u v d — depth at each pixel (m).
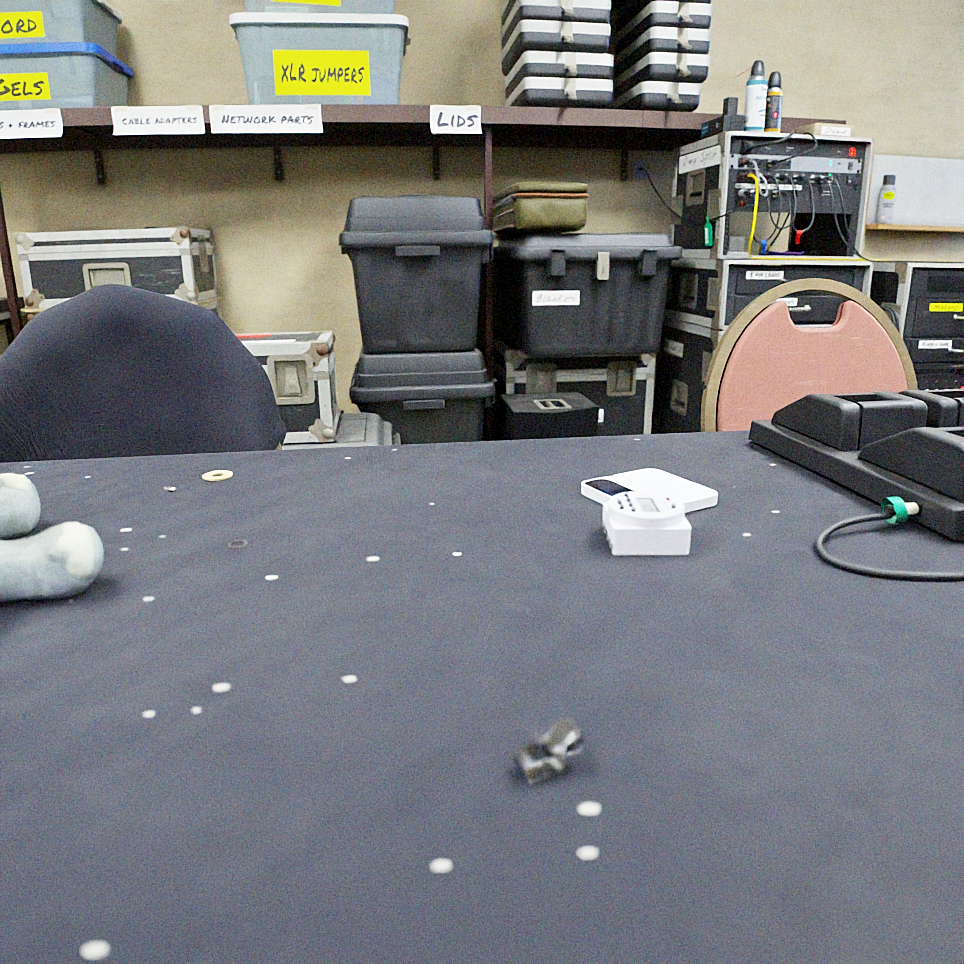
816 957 0.237
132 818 0.302
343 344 2.969
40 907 0.256
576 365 2.669
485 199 2.511
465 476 0.770
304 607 0.489
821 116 2.952
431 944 0.246
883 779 0.321
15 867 0.274
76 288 2.384
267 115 2.282
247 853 0.285
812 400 0.787
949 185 3.107
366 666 0.419
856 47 2.883
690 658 0.424
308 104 2.289
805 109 2.934
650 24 2.342
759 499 0.693
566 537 0.606
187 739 0.354
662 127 2.465
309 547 0.588
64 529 0.497
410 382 2.337
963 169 3.093
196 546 0.591
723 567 0.545
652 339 2.492
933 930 0.244
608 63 2.360
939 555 0.560
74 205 2.664
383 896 0.265
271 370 1.849
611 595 0.503
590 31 2.303
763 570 0.539
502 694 0.391
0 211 2.300
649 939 0.247
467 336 2.343
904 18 2.871
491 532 0.618
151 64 2.558
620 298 2.427
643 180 2.935
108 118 2.218
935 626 0.453
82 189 2.652
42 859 0.278
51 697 0.386
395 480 0.758
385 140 2.736
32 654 0.428
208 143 2.651
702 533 0.611
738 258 2.345
